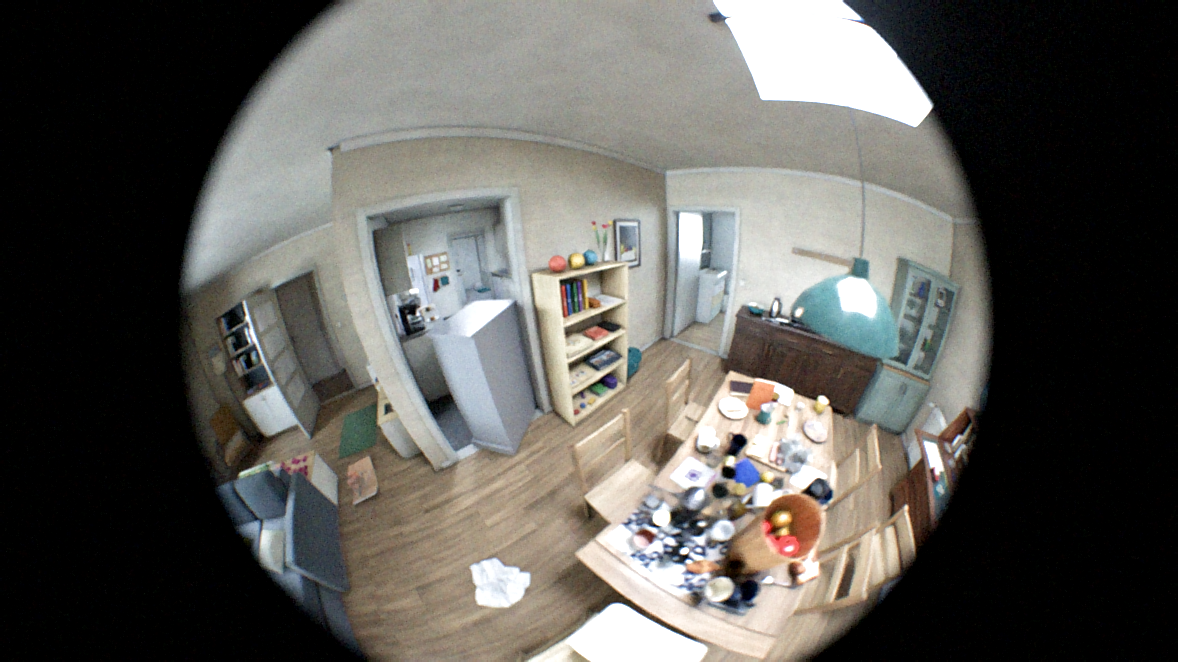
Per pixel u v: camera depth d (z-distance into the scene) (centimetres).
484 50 40.9
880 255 98.4
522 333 200.6
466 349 138.9
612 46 47.7
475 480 149.7
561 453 181.4
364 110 42.5
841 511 58.1
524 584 74.0
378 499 105.5
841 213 124.9
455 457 162.9
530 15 27.2
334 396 216.9
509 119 109.0
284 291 165.3
